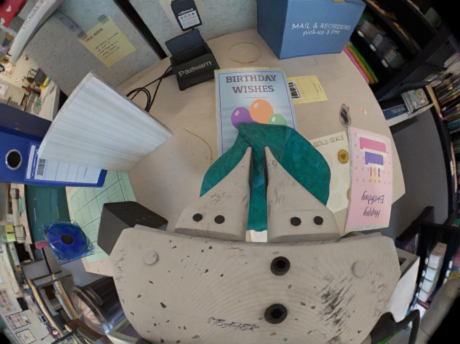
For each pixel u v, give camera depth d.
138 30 0.224
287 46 0.213
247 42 0.267
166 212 0.260
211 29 0.279
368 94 0.206
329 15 0.128
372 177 0.191
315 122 0.228
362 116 0.208
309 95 0.233
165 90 0.291
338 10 0.111
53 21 0.076
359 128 0.208
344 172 0.208
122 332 0.777
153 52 0.297
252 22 0.272
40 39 0.084
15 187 0.639
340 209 0.203
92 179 0.259
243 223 0.064
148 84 0.294
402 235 0.694
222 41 0.282
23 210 0.540
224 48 0.278
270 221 0.063
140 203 0.273
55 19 0.075
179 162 0.265
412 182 0.763
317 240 0.051
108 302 0.716
